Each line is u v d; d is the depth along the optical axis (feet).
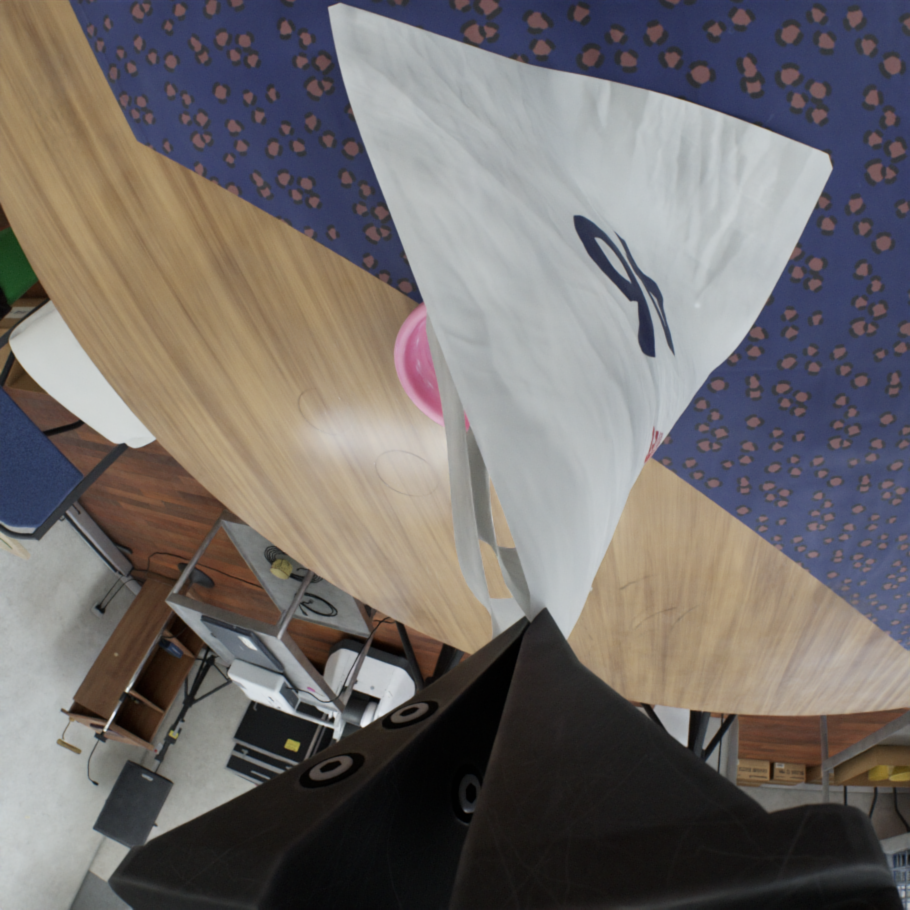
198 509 7.719
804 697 2.036
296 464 1.752
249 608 10.287
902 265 0.782
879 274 0.813
